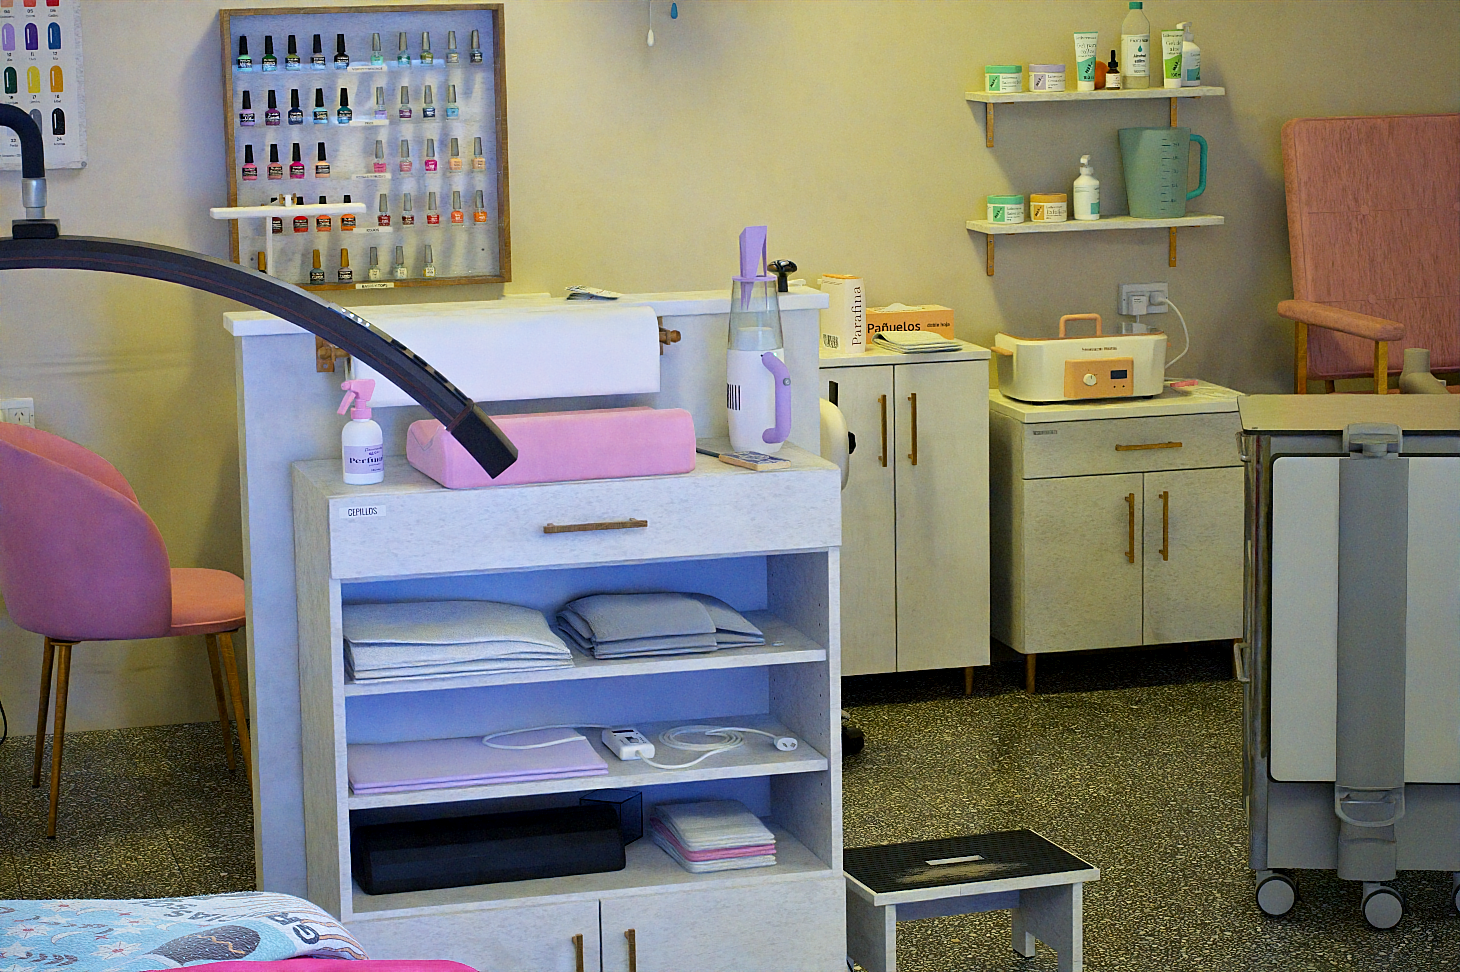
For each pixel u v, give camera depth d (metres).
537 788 5.293
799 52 7.864
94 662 7.646
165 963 3.426
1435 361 8.095
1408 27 8.256
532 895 5.311
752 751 5.470
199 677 7.714
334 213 7.151
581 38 7.724
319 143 7.558
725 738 5.560
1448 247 8.122
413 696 5.569
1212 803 6.871
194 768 7.302
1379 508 5.826
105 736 7.608
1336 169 8.061
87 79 7.449
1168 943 5.937
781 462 5.306
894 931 5.557
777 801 5.719
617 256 7.823
